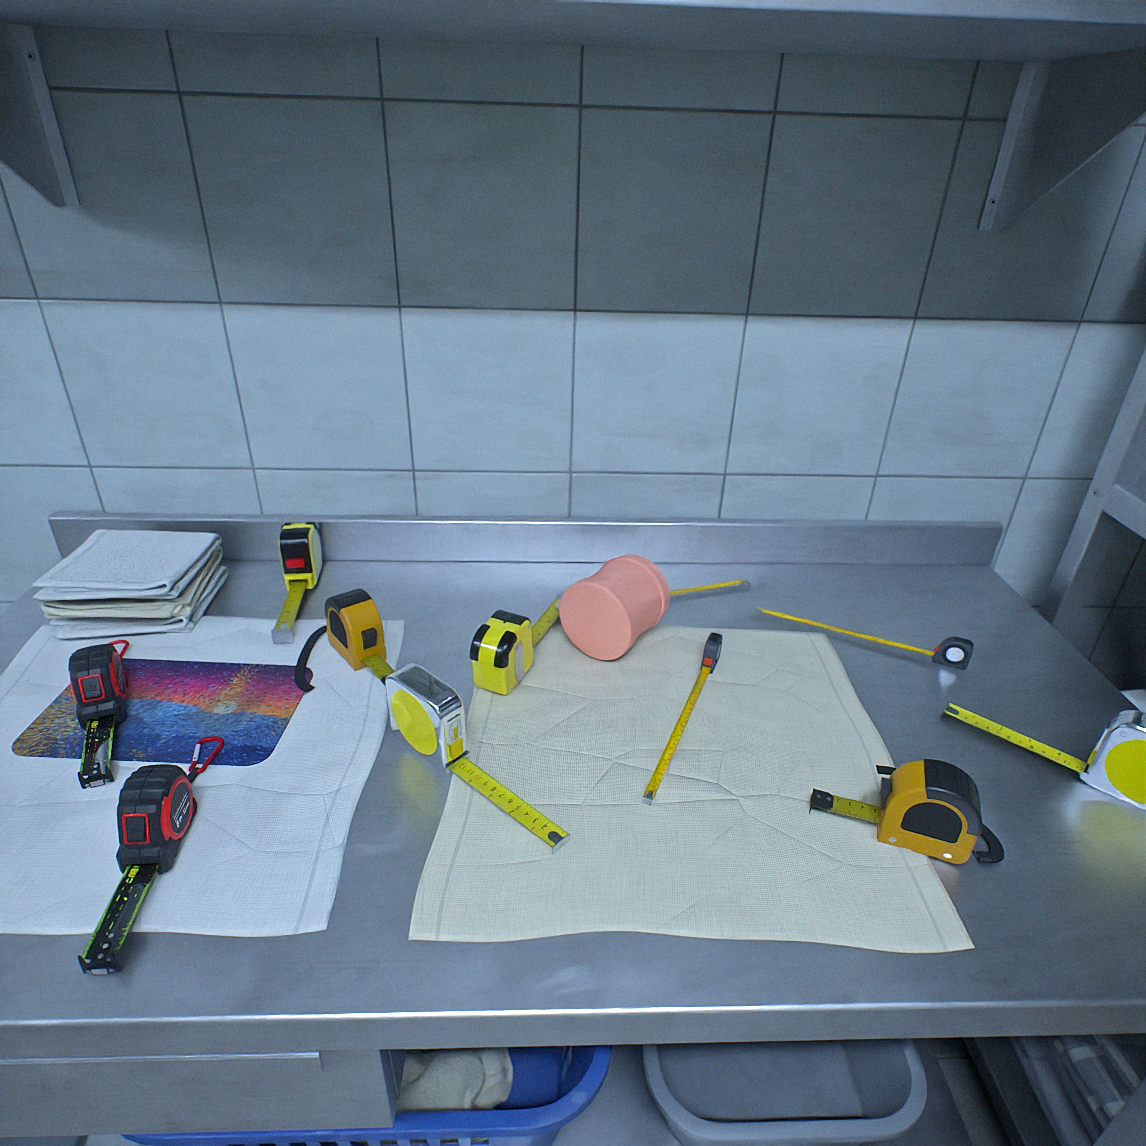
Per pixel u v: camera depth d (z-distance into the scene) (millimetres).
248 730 711
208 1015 485
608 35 661
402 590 939
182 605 837
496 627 754
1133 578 1083
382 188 801
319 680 781
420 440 942
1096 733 744
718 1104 1063
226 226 814
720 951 533
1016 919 561
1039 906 572
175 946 525
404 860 592
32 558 1005
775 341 896
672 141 789
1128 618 1119
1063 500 1016
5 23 703
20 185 788
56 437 924
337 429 931
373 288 851
